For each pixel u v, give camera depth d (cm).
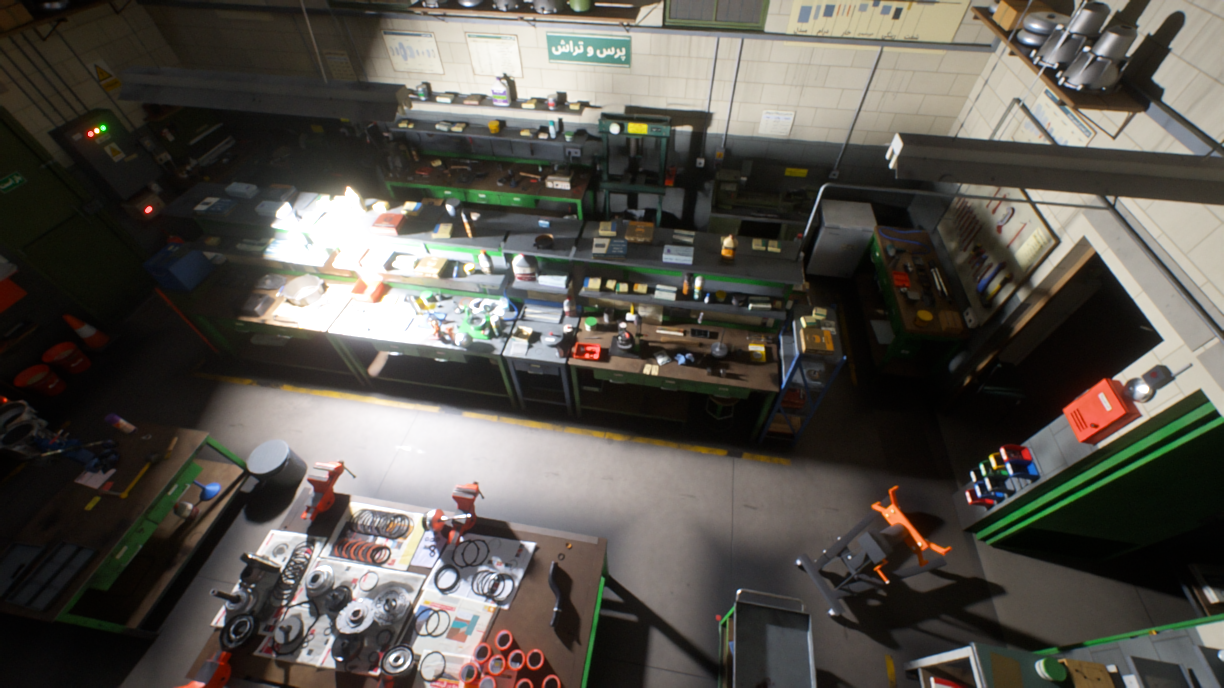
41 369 470.6
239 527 390.6
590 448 437.6
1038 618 348.3
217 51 553.6
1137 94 277.0
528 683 253.4
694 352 398.2
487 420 456.8
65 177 480.9
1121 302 562.4
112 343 510.9
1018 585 362.7
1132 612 350.9
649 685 322.1
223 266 460.0
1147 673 217.7
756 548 380.2
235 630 267.2
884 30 432.9
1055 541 358.9
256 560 273.4
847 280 587.1
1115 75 274.4
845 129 504.9
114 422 343.2
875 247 509.5
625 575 367.1
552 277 382.9
